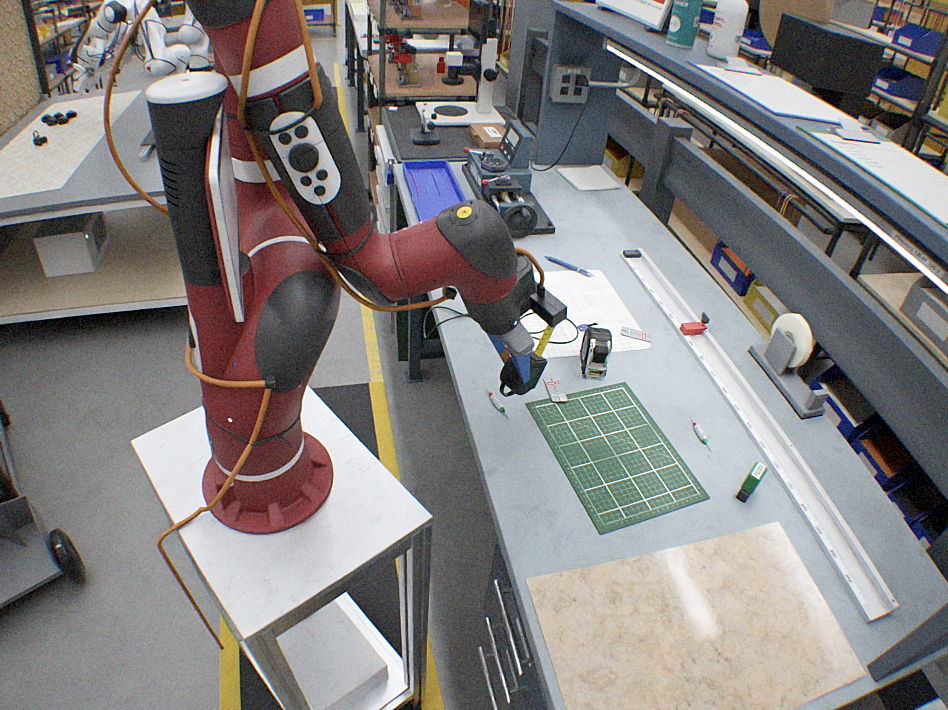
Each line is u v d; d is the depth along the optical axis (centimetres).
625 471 100.1
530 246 155.9
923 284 169.9
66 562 150.9
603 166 203.3
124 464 199.1
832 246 198.4
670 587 83.3
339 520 86.2
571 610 80.0
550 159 198.4
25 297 233.3
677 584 83.7
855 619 78.7
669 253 159.3
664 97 297.9
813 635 76.7
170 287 244.5
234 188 70.1
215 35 49.3
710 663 74.0
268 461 78.6
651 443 105.3
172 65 223.7
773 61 246.0
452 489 204.5
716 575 84.9
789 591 82.6
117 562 169.3
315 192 61.0
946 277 61.5
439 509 197.8
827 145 78.2
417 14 241.4
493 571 116.1
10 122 269.5
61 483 188.9
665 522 92.6
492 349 122.8
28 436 202.8
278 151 57.9
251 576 77.7
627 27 137.7
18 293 235.2
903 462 192.9
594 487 97.1
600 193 185.4
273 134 55.8
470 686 152.5
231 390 70.2
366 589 172.2
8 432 202.9
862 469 102.8
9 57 261.7
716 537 90.3
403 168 182.4
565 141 195.0
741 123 97.8
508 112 241.7
